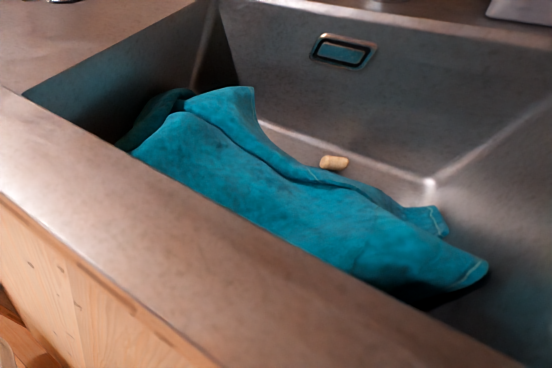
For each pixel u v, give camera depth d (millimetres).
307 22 421
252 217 362
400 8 383
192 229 181
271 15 442
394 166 451
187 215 188
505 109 362
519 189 297
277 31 448
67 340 481
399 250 267
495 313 232
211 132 405
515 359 201
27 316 673
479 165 382
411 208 400
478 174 370
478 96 368
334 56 420
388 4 392
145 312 159
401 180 447
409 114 410
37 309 498
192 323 146
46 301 395
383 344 141
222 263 167
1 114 257
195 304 152
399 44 380
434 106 393
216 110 416
